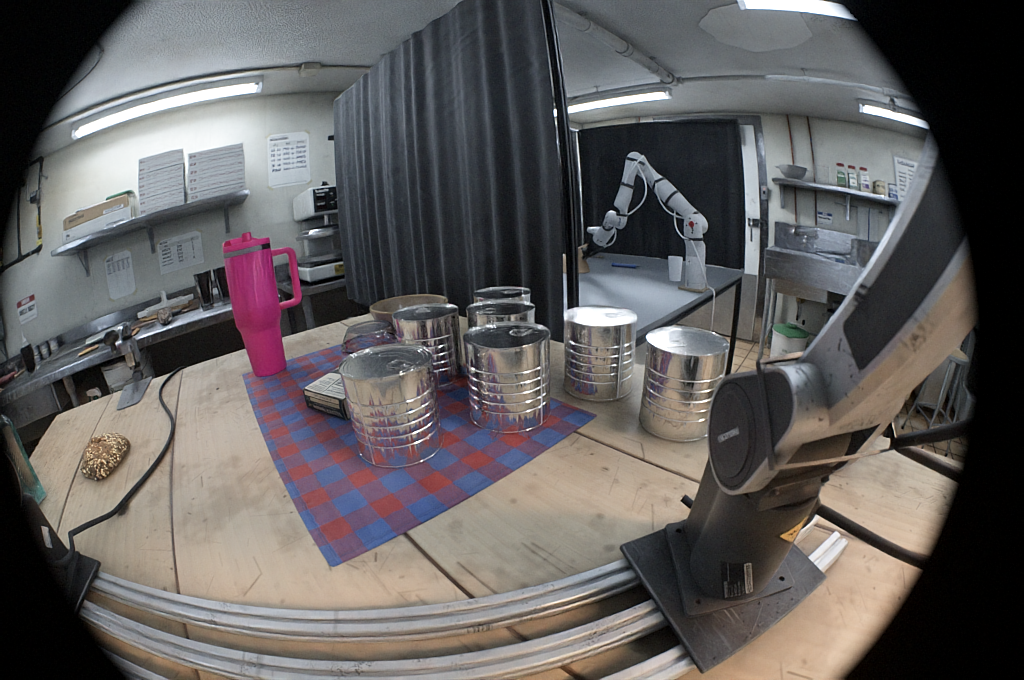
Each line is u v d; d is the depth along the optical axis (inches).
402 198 47.24
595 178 105.86
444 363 22.60
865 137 55.95
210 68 42.16
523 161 30.37
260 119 68.06
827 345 4.05
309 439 17.85
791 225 86.86
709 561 7.01
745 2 26.18
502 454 16.25
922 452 3.16
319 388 20.46
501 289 28.48
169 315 47.50
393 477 15.01
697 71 65.08
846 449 4.86
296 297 27.39
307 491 13.96
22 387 23.35
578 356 19.69
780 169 81.77
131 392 23.37
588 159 105.53
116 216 43.11
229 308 52.40
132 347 24.86
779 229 94.07
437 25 32.59
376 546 11.28
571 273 31.63
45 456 11.92
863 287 3.09
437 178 40.14
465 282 42.83
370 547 11.22
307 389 20.35
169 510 11.46
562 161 28.69
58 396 31.33
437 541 11.60
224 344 76.48
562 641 6.93
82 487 10.79
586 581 8.78
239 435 18.08
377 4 39.88
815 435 4.21
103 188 45.22
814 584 5.72
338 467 15.63
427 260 45.51
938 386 41.33
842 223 74.94
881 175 56.36
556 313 32.27
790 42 34.45
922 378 2.66
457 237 41.36
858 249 61.28
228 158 56.87
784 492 5.44
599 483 13.80
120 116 36.15
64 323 44.17
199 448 16.51
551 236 30.37
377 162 49.75
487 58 29.07
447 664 6.47
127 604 5.83
